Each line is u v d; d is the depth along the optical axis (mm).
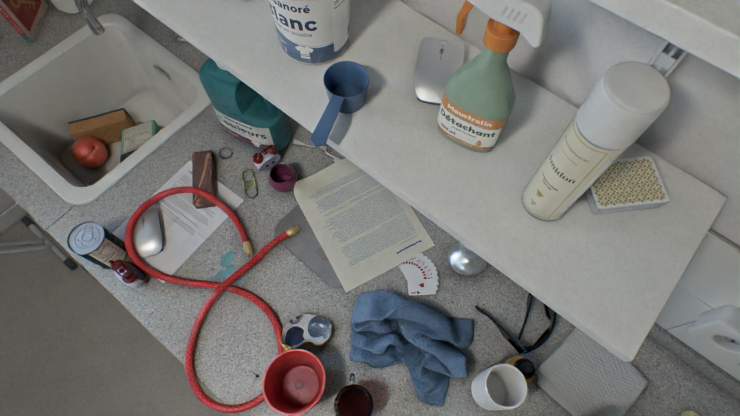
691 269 731
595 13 539
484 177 593
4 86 1154
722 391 903
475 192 584
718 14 220
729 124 532
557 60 619
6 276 1891
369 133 617
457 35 704
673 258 553
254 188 1061
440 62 636
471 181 590
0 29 1234
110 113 1319
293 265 990
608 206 561
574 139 439
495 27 449
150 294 961
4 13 1134
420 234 1021
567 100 657
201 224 1024
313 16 578
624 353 509
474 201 579
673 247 558
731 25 217
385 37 683
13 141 1093
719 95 515
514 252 553
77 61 1244
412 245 1009
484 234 562
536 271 544
